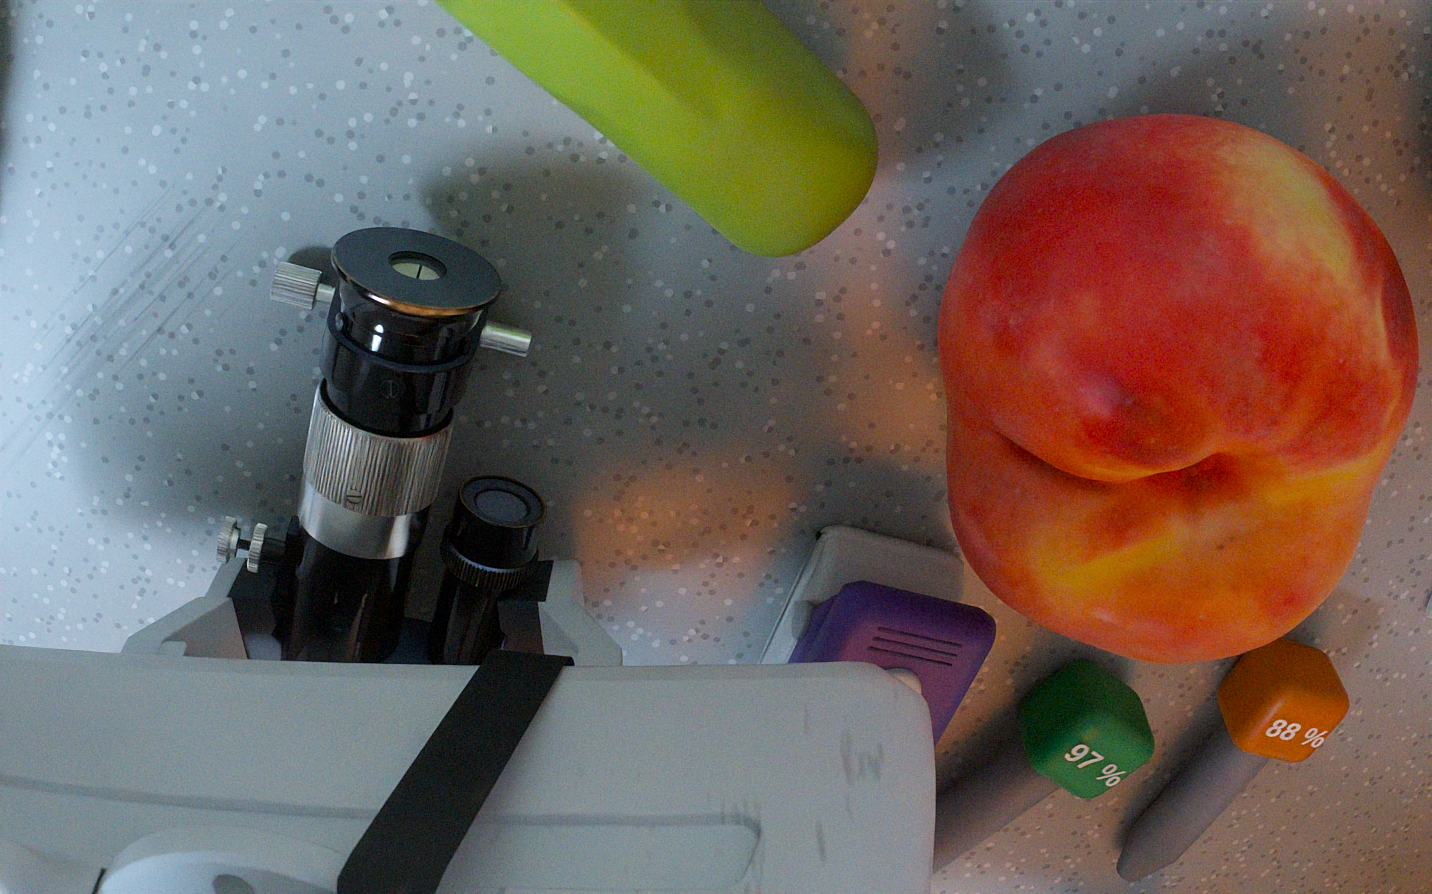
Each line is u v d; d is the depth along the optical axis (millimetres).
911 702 225
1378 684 345
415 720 218
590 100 207
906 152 261
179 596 287
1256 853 370
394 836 179
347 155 248
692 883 191
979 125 260
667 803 203
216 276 255
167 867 169
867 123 234
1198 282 200
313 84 240
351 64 240
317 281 251
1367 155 272
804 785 207
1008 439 229
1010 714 330
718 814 201
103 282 252
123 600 286
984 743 334
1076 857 359
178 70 235
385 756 209
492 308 265
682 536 295
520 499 268
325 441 242
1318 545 220
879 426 288
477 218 257
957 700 282
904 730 218
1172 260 201
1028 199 218
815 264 269
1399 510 317
